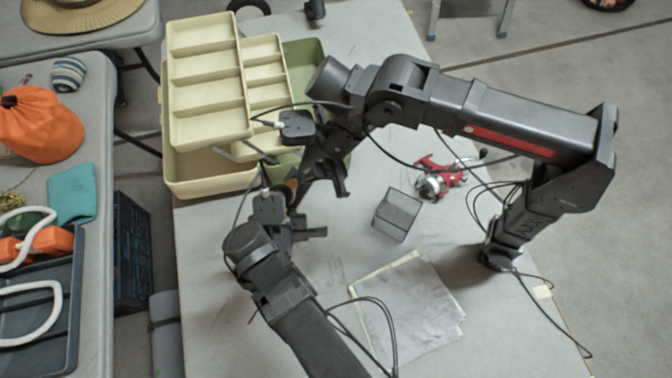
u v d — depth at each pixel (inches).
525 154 17.09
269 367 28.08
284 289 18.71
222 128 28.50
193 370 28.09
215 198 34.32
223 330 29.29
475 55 79.88
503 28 80.26
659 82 75.73
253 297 19.99
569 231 62.30
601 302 57.24
